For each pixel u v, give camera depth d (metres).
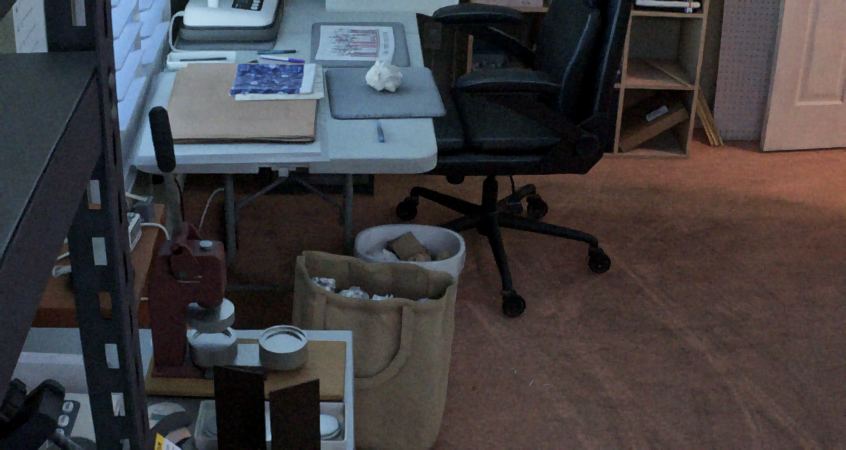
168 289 1.816
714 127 4.924
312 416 1.641
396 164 2.987
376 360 2.976
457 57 4.877
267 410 1.825
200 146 2.971
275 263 3.962
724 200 4.479
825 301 3.857
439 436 3.198
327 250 4.049
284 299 3.771
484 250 4.085
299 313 3.037
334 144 3.031
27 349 1.946
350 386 1.900
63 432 1.616
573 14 3.564
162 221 2.441
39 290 0.499
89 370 0.750
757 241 4.205
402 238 3.223
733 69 4.857
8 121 0.559
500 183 4.534
